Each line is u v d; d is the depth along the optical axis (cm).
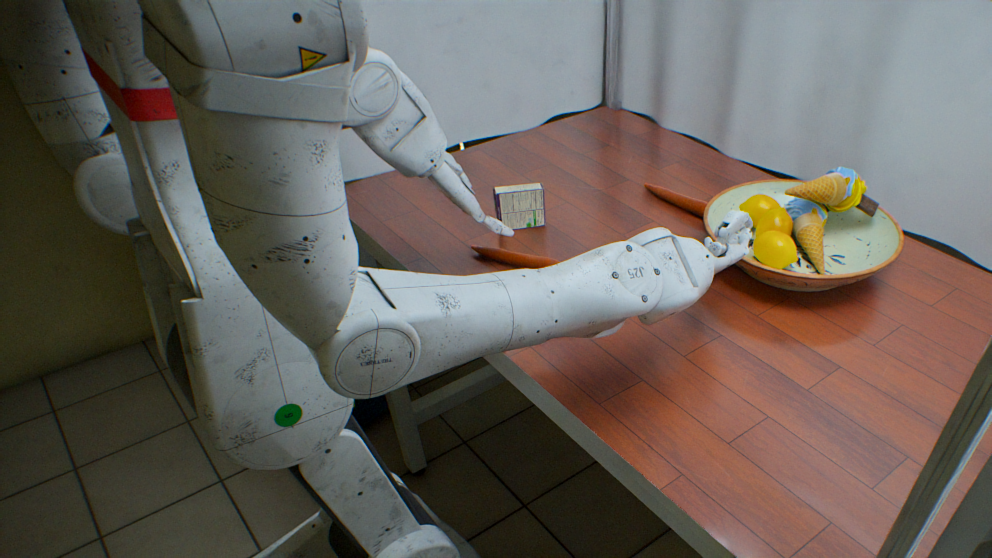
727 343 98.1
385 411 204.9
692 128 150.9
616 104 161.5
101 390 210.8
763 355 96.2
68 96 67.1
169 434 197.3
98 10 47.8
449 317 60.2
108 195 72.0
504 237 119.3
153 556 167.2
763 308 104.4
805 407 88.6
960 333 100.2
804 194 107.6
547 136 151.3
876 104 115.0
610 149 146.4
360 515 93.8
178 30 35.3
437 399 176.2
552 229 121.4
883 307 104.8
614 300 71.1
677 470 80.6
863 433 85.2
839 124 123.7
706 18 135.0
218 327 62.8
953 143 109.3
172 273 66.9
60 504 178.6
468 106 144.6
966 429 43.3
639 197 130.5
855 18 113.2
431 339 59.8
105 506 178.2
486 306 63.4
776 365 94.6
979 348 97.6
